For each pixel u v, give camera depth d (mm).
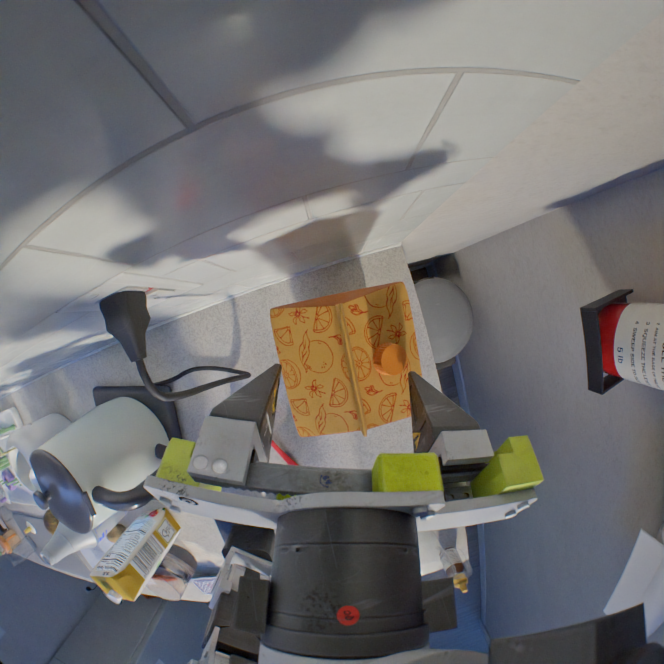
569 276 449
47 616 570
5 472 391
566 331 499
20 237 55
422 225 315
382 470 92
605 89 59
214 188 94
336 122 76
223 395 392
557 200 327
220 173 86
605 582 323
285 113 65
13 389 380
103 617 859
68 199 56
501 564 1061
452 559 382
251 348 387
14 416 379
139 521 361
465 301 869
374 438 397
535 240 521
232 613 202
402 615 56
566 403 538
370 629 51
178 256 151
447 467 111
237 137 69
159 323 380
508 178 188
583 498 473
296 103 62
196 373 389
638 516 280
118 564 246
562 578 518
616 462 367
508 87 64
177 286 215
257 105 58
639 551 181
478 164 138
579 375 479
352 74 55
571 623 404
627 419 341
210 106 52
